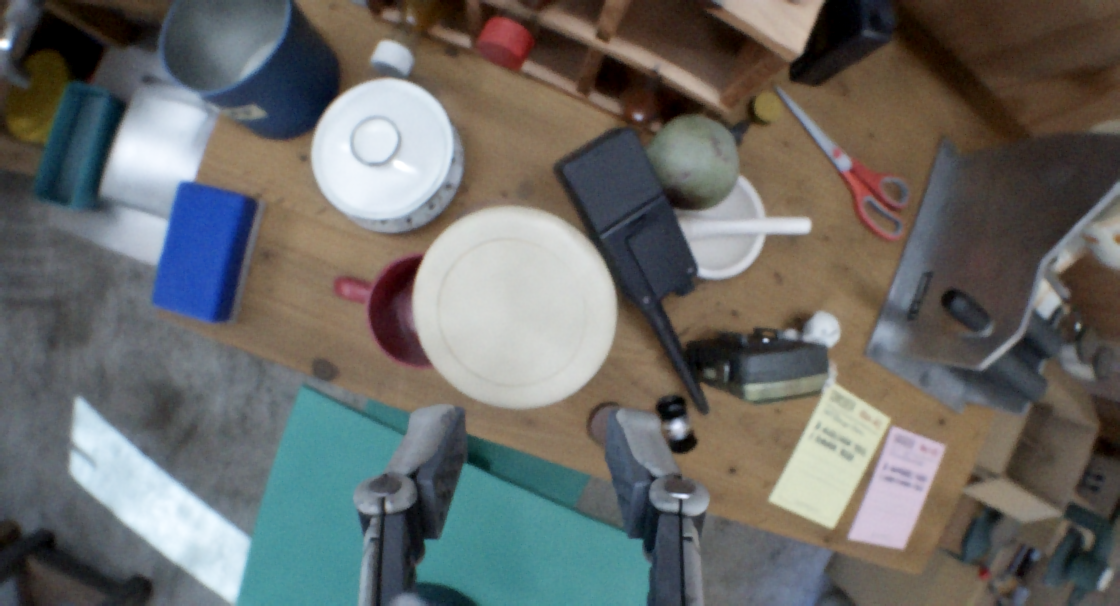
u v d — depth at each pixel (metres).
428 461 0.098
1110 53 0.330
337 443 0.539
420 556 0.092
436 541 0.596
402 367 0.416
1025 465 0.812
